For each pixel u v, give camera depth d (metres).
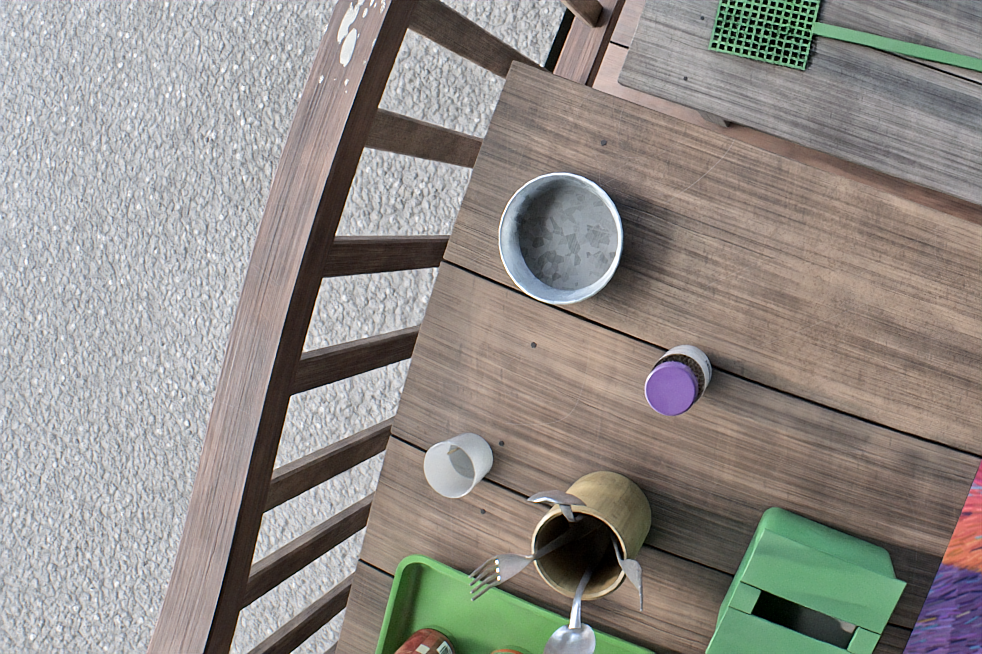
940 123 1.039
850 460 0.708
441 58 1.492
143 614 1.377
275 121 1.479
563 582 0.609
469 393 0.712
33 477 1.403
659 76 1.044
